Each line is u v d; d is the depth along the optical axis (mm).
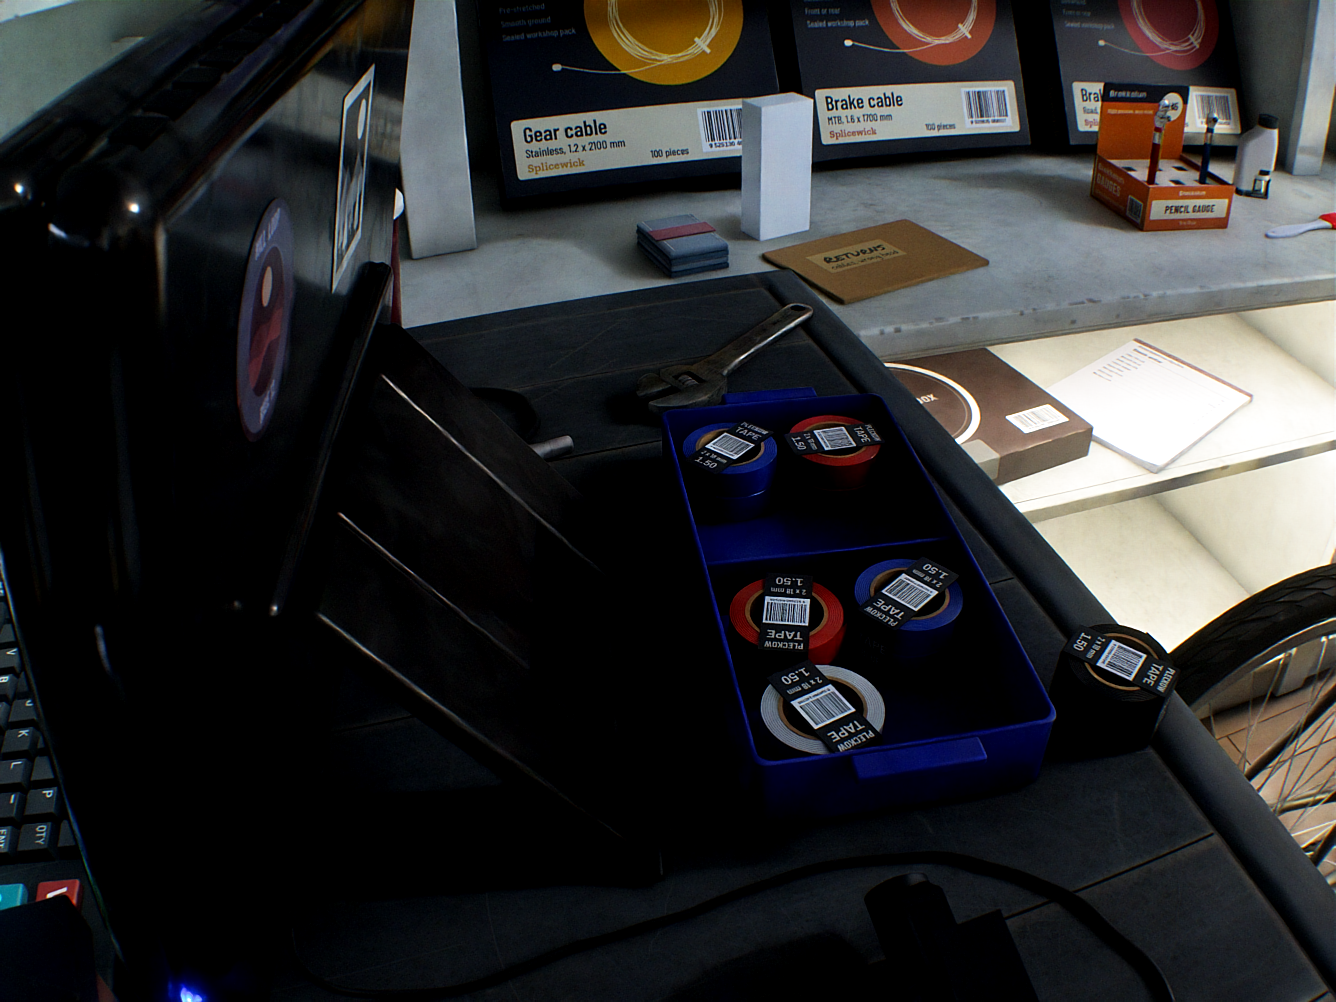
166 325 227
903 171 1386
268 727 383
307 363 408
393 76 520
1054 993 425
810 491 683
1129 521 1980
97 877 314
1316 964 422
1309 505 1619
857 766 473
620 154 1261
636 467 739
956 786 504
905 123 1365
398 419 514
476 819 511
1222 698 1701
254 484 338
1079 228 1242
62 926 293
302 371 400
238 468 313
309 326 402
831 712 507
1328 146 1596
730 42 1269
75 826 301
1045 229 1236
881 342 1037
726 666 527
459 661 447
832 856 491
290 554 378
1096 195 1321
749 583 604
